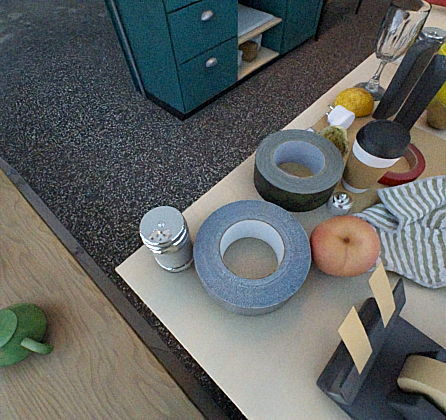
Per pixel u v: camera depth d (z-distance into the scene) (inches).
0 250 31.04
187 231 11.22
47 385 23.67
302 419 10.08
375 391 9.92
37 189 60.73
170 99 70.20
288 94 80.92
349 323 7.74
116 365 24.50
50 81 85.44
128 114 75.81
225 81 73.42
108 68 89.68
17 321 23.00
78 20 110.90
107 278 44.78
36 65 90.97
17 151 67.65
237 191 16.19
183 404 22.85
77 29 106.21
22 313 23.94
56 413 22.56
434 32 20.12
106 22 109.71
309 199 14.15
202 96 69.94
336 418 10.09
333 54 94.34
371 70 23.79
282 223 12.65
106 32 104.63
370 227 11.43
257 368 11.02
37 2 121.85
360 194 16.01
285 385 10.68
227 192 16.15
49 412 22.60
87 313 27.06
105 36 102.73
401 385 9.30
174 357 37.77
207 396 35.04
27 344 22.60
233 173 17.01
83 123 73.68
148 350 25.18
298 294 12.70
